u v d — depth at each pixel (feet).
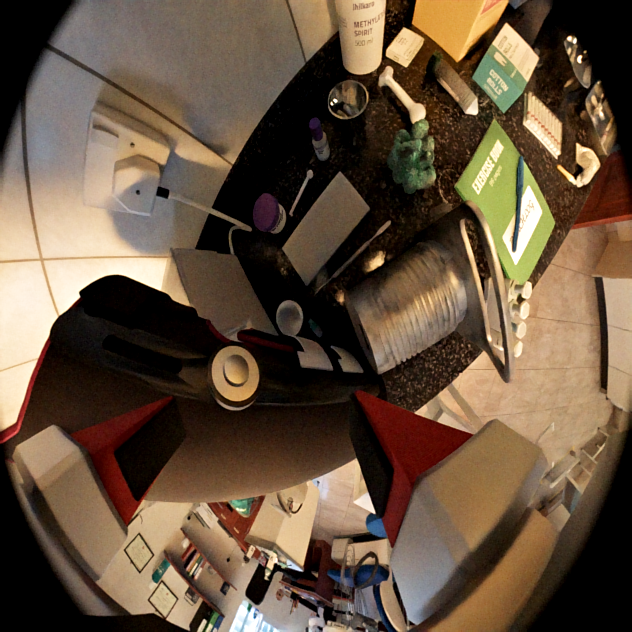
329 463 0.364
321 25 0.375
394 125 0.590
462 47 0.293
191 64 0.258
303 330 0.909
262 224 0.746
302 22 0.339
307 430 0.325
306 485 2.716
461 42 0.280
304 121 0.736
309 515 3.612
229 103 0.459
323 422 0.359
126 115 0.202
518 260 0.428
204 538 3.752
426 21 0.331
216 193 0.758
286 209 0.847
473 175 0.474
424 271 0.406
